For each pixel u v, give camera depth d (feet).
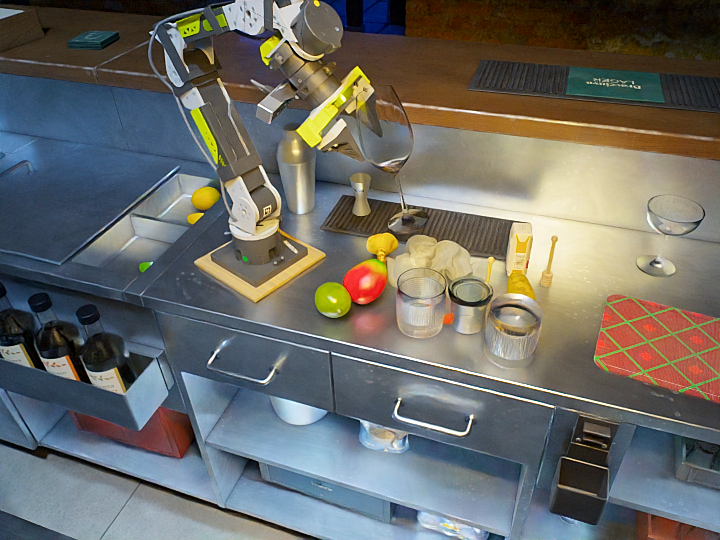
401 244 4.065
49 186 4.748
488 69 4.429
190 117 4.843
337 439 4.686
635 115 3.778
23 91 5.290
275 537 5.417
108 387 3.867
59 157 5.152
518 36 9.848
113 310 3.994
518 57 4.705
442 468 4.460
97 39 5.120
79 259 4.076
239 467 5.434
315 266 3.888
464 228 4.155
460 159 4.262
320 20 2.569
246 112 4.632
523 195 4.267
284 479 5.311
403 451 4.578
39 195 4.637
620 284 3.675
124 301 3.785
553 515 4.249
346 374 3.478
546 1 9.406
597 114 3.803
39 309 3.716
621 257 3.894
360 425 4.789
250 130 4.722
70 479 5.939
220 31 2.871
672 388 3.001
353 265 3.888
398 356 3.237
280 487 5.389
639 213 4.057
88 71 4.755
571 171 4.039
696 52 8.225
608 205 4.097
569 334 3.337
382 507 4.950
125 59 4.873
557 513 3.250
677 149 3.605
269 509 5.220
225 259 3.840
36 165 5.042
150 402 4.041
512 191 4.277
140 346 4.108
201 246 4.097
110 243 4.338
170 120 4.931
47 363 3.911
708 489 3.492
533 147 4.027
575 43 9.615
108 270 3.901
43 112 5.363
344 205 4.425
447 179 4.395
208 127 3.359
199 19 2.925
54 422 5.988
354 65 4.638
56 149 5.279
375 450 4.598
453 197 4.470
